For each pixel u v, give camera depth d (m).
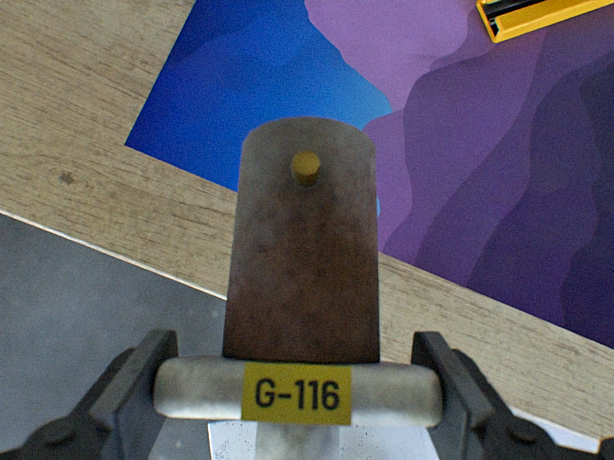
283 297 0.099
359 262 0.107
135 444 0.087
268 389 0.091
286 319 0.097
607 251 0.246
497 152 0.254
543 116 0.258
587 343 0.239
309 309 0.097
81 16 0.267
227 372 0.093
